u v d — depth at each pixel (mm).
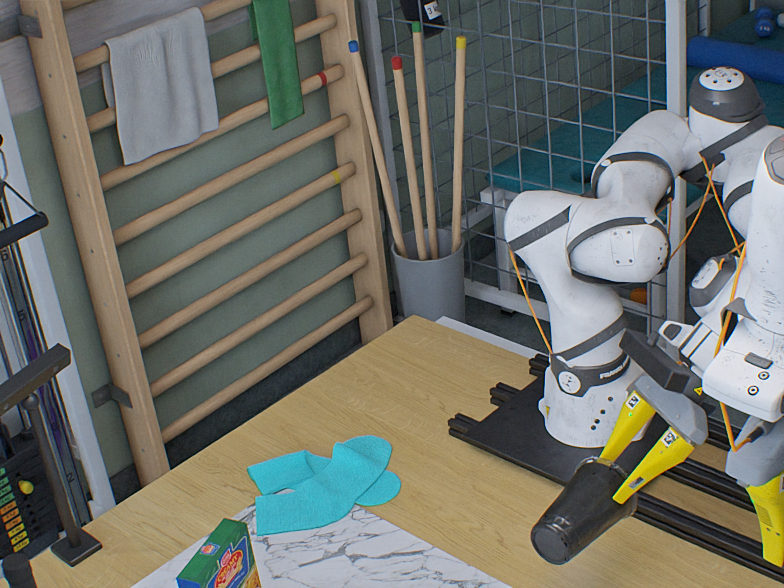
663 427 1899
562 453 1870
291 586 1721
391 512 1848
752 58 3908
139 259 2973
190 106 2827
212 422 3300
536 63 4053
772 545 988
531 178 3428
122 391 2956
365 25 3345
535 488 1861
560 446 1886
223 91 3039
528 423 1948
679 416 1507
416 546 1769
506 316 3744
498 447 1901
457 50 2996
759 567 1636
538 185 3226
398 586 1699
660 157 1820
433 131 3726
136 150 2747
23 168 2505
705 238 4046
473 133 3885
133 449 3071
